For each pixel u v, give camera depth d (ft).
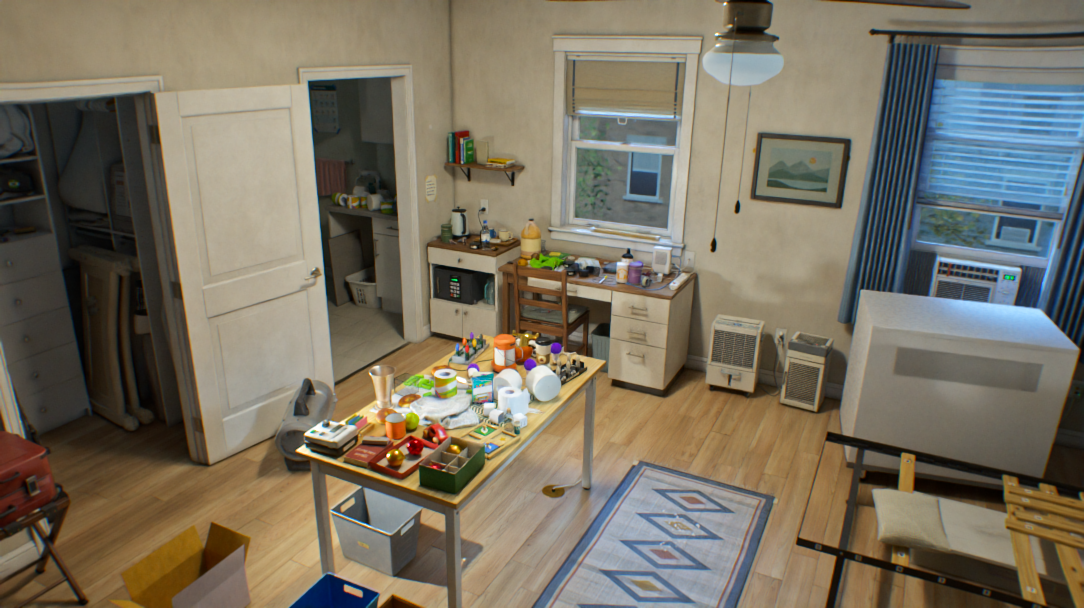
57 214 15.029
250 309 13.469
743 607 10.237
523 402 10.303
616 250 17.797
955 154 14.001
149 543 11.304
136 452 13.831
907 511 9.817
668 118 16.376
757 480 13.266
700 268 16.956
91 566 10.739
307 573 10.780
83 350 15.874
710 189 16.306
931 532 9.464
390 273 20.567
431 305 19.074
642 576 10.805
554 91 17.258
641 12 15.849
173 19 11.387
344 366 17.677
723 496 12.754
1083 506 10.416
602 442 14.445
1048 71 12.802
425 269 18.864
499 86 17.939
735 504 12.533
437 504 8.717
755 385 16.486
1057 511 10.284
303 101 13.392
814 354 15.354
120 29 10.632
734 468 13.634
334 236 21.275
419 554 11.227
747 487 13.051
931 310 12.927
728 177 16.047
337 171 22.471
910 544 9.475
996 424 12.047
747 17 6.300
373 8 15.496
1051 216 13.472
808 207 15.465
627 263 16.071
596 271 16.618
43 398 14.065
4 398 10.003
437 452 9.003
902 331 12.059
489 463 9.171
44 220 13.759
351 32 15.038
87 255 14.465
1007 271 13.920
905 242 14.390
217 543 10.215
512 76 17.701
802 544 9.764
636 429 14.954
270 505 12.353
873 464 12.940
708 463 13.788
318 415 13.322
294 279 14.078
